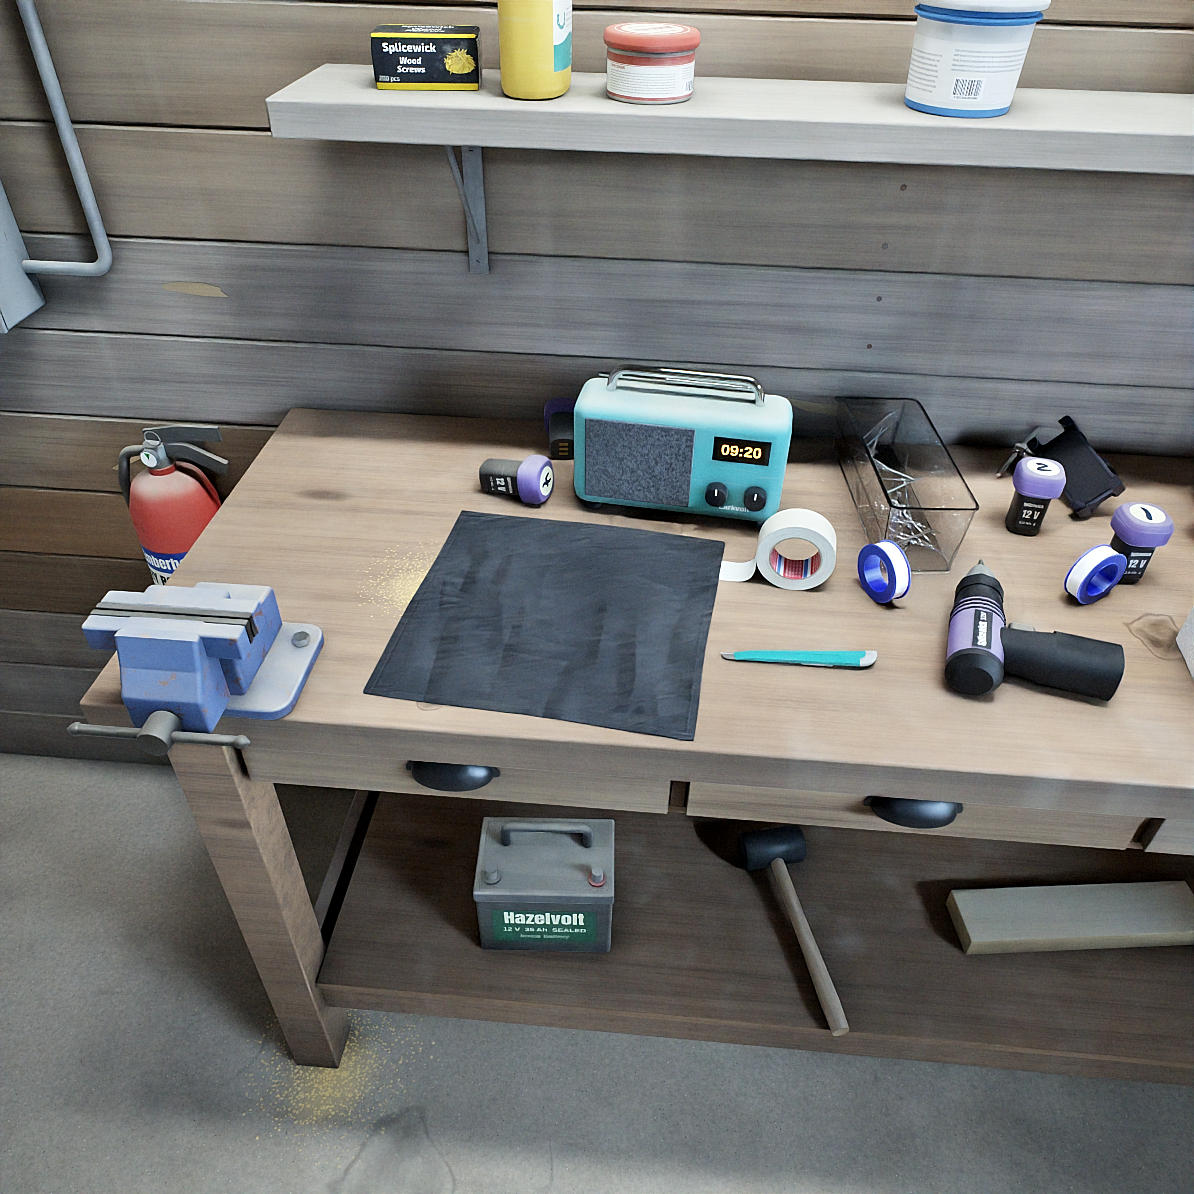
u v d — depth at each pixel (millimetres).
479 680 944
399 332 1307
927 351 1260
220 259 1262
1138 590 1080
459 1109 1453
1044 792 876
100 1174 1374
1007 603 1057
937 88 921
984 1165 1404
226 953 1649
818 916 1451
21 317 1273
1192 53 1022
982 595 983
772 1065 1513
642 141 940
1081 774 863
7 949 1648
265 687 914
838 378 1294
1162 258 1159
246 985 1604
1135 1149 1425
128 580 1649
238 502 1191
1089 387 1273
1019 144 913
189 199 1214
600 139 942
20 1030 1537
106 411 1429
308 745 923
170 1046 1521
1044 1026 1321
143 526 1376
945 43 896
